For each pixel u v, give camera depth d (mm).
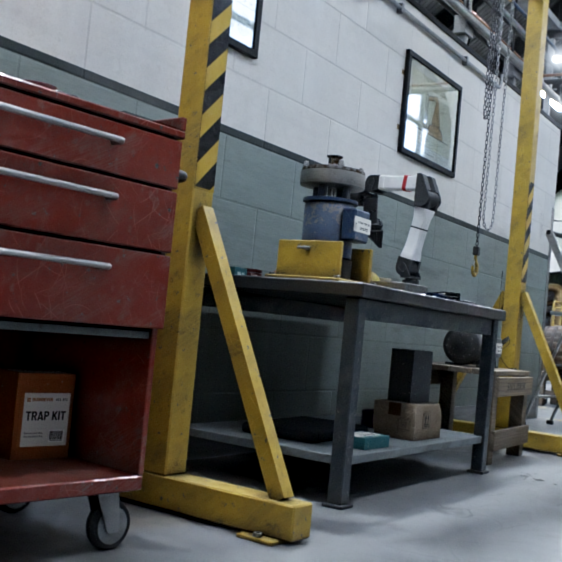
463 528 2265
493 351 3272
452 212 4690
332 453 2386
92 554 1698
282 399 3412
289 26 3299
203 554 1778
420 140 4280
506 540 2171
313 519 2203
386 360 4140
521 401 3891
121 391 1796
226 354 3094
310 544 1946
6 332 1975
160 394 2143
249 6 3063
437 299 2764
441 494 2735
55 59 2371
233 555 1792
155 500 2124
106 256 1626
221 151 3001
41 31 2325
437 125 4436
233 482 2601
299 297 2894
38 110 1496
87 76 2472
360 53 3762
